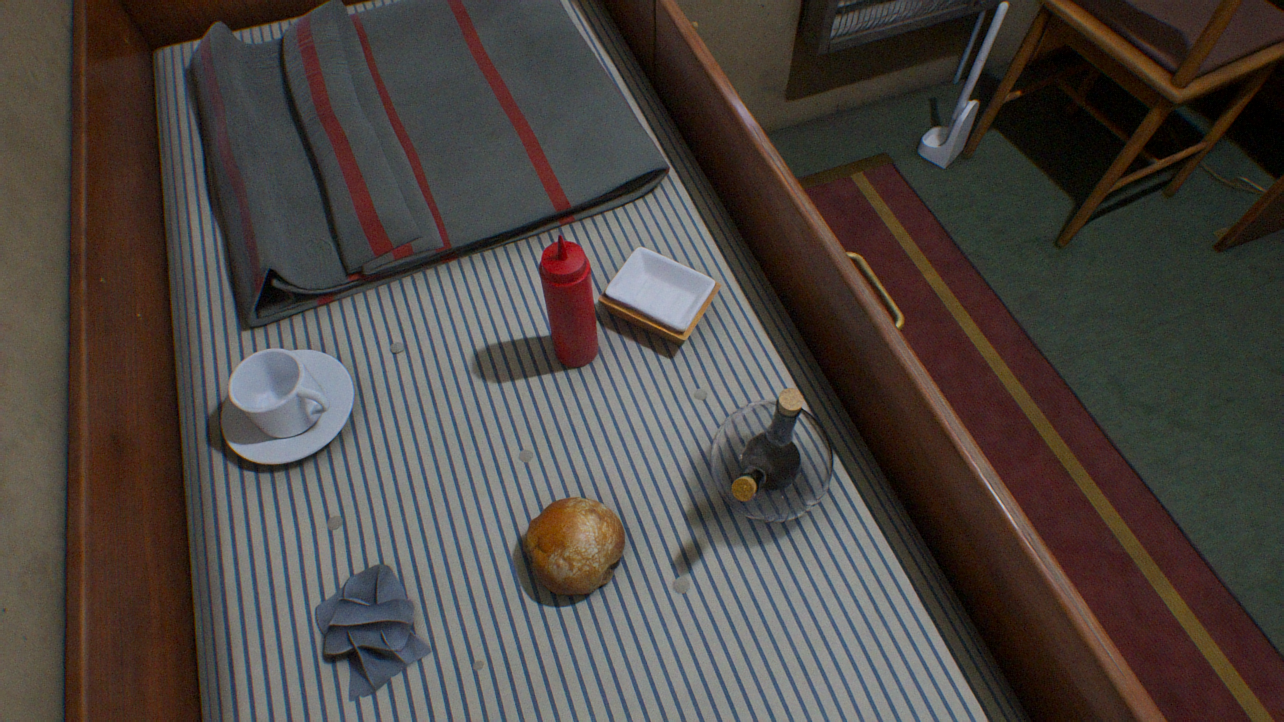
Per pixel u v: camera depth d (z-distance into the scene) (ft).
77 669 1.946
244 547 2.635
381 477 2.785
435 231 3.225
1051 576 2.108
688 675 2.419
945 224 6.181
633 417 2.896
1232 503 4.912
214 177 3.427
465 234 3.242
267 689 2.399
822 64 6.336
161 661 2.300
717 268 3.284
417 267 3.260
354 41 3.917
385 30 3.979
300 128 3.661
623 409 2.913
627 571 2.599
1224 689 4.315
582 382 2.976
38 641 1.901
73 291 2.587
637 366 3.017
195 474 2.820
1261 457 5.080
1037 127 6.772
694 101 3.507
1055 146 6.645
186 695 2.374
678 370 3.025
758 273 3.337
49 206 2.663
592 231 3.396
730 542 2.646
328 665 2.435
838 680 2.408
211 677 2.458
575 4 4.287
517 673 2.427
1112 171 5.390
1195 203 6.282
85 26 3.370
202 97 3.680
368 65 3.853
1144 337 5.591
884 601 2.526
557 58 3.783
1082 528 4.819
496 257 3.321
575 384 2.972
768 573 2.585
